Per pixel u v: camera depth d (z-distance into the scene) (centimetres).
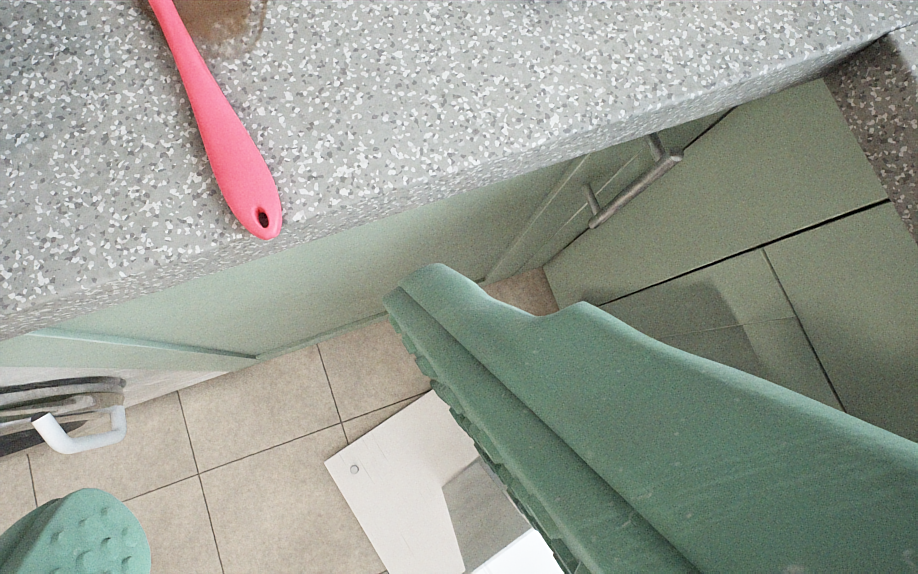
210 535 103.5
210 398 108.8
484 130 24.7
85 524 6.3
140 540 7.1
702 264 52.3
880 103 28.0
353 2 25.8
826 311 39.6
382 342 112.8
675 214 54.0
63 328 39.6
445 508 105.2
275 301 55.5
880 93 27.8
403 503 105.1
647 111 25.5
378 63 25.2
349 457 106.4
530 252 79.4
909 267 32.7
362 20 25.6
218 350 72.1
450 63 25.4
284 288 51.4
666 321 62.9
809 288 40.4
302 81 24.8
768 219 42.0
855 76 28.7
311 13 25.6
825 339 40.6
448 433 108.2
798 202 38.7
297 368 110.9
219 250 23.7
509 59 25.6
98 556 6.3
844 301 37.8
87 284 22.5
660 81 25.7
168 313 45.6
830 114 34.2
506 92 25.2
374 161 24.2
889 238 33.2
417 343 5.3
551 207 54.2
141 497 104.4
